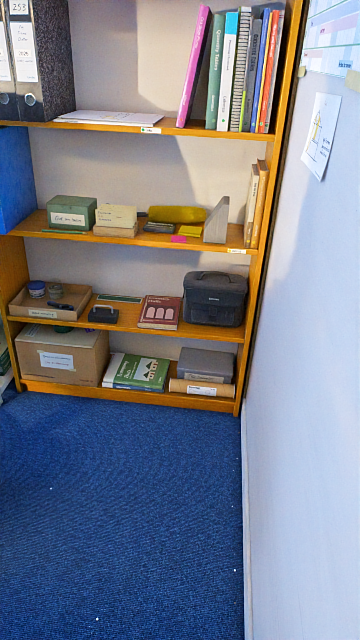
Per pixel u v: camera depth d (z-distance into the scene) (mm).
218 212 1372
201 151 1499
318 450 648
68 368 1760
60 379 1797
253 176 1294
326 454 606
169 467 1556
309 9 1053
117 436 1671
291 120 1217
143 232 1489
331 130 743
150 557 1272
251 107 1210
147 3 1288
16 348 1734
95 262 1773
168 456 1599
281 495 883
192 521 1378
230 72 1142
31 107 1205
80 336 1741
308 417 727
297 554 708
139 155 1529
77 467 1537
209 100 1208
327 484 588
